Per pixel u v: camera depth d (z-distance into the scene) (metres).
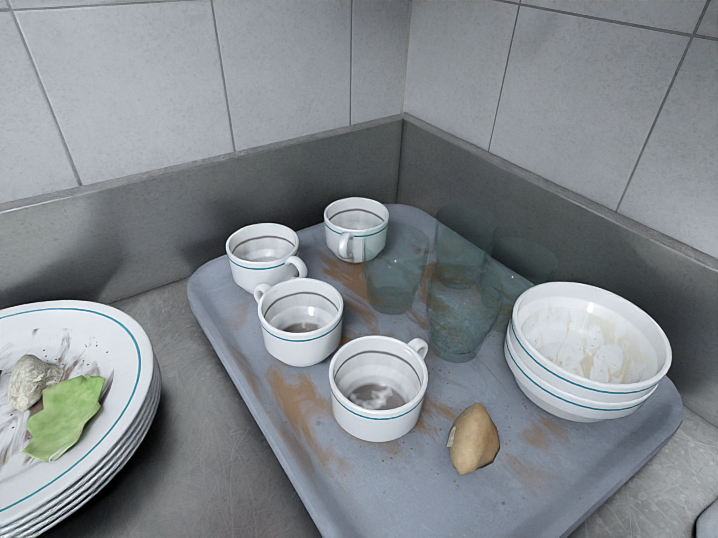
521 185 0.555
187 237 0.595
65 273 0.532
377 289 0.579
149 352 0.451
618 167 0.476
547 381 0.393
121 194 0.521
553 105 0.512
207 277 0.579
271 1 0.535
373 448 0.409
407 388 0.436
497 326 0.532
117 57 0.480
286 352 0.447
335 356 0.410
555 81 0.501
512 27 0.522
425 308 0.553
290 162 0.623
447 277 0.600
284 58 0.578
